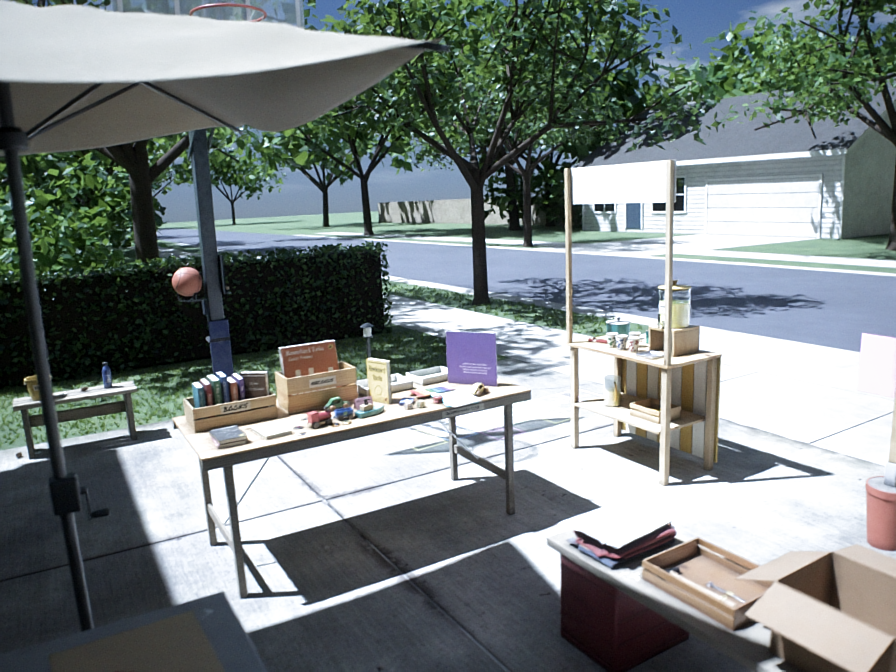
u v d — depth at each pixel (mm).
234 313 8762
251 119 2549
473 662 2766
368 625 3044
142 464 5111
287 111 2235
